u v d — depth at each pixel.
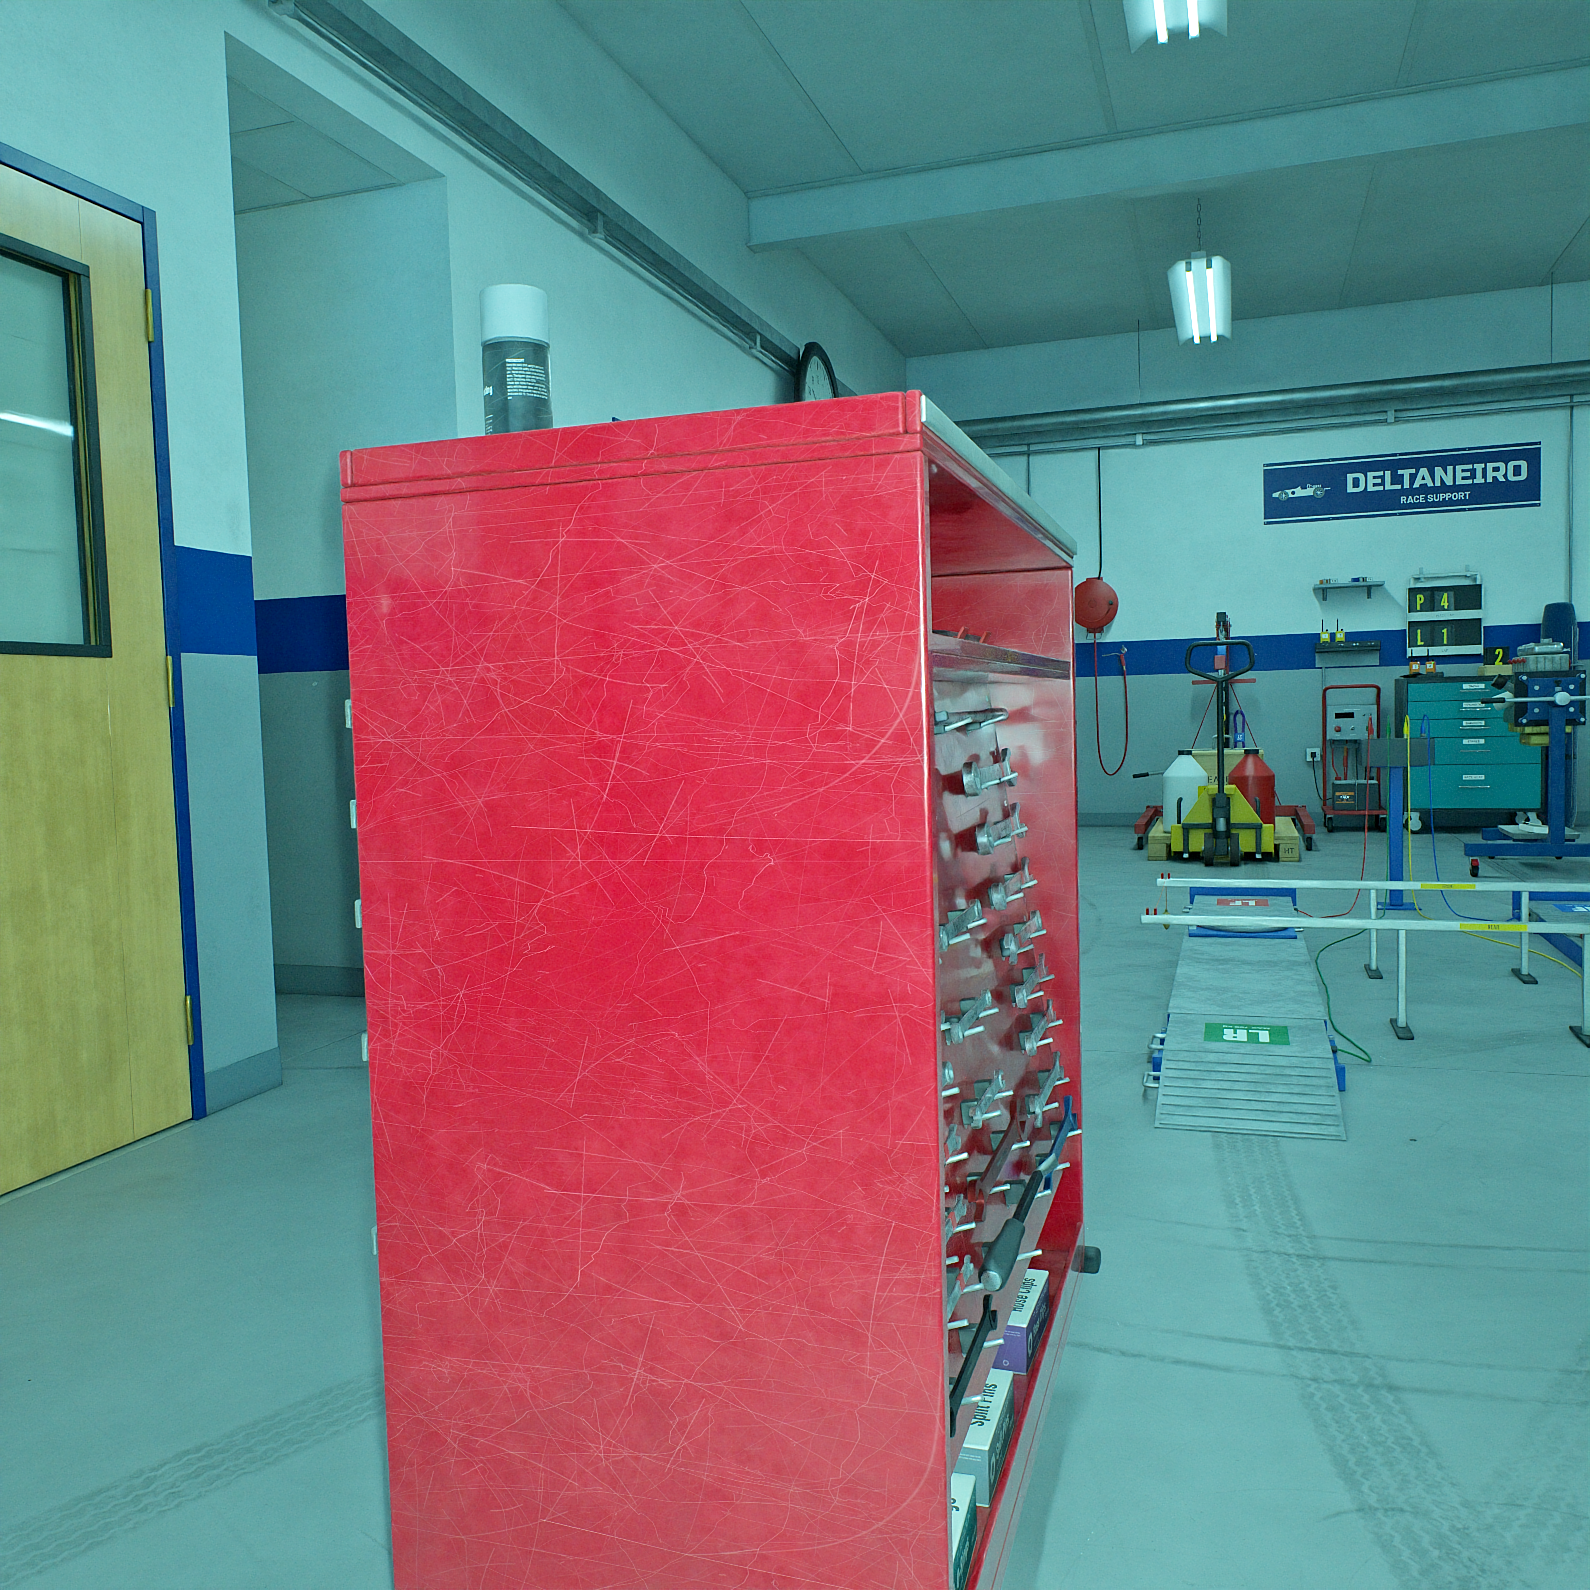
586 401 5.054
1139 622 9.574
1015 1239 1.273
